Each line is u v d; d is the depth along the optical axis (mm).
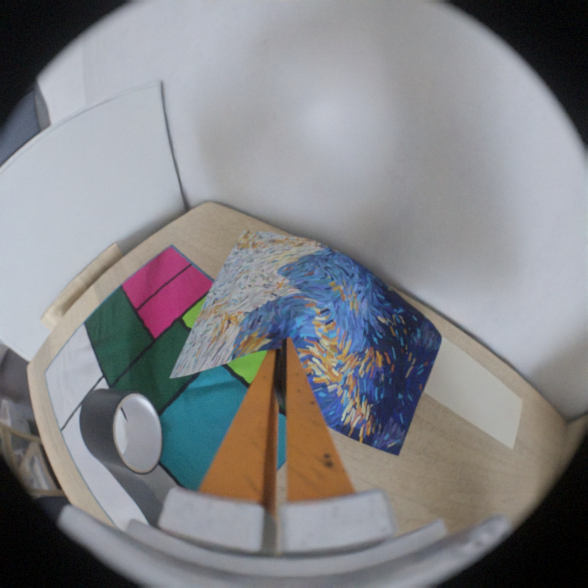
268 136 209
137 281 223
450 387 148
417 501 80
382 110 119
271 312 113
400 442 121
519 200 79
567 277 55
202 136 267
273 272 176
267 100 169
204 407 142
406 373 154
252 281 175
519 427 89
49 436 67
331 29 67
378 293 175
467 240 145
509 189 83
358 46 75
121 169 251
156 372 156
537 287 96
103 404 79
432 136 108
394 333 166
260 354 175
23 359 570
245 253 243
